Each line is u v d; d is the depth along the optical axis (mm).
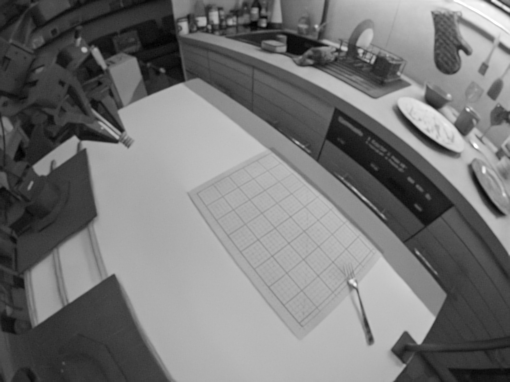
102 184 545
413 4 448
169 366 309
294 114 725
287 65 622
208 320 368
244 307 386
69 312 314
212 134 664
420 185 452
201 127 686
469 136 502
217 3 937
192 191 531
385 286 404
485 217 301
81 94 153
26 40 68
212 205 510
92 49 901
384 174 544
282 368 319
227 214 497
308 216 499
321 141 695
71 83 132
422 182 443
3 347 304
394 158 487
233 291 403
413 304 374
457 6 296
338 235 473
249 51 711
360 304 376
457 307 455
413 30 544
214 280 414
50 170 559
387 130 443
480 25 271
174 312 372
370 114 467
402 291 395
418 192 468
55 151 650
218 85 1038
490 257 312
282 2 954
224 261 437
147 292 389
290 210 507
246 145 635
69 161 572
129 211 496
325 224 488
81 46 154
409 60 665
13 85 80
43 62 86
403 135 429
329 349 337
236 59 782
